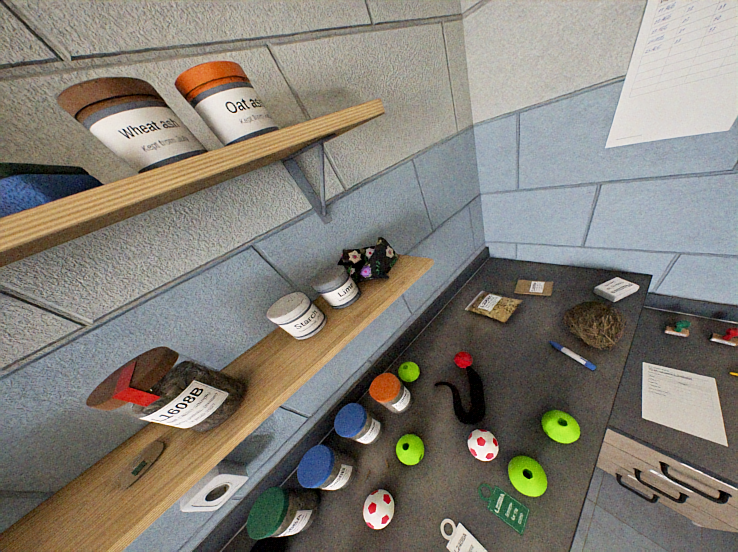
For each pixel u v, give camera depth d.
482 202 0.939
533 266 0.978
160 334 0.360
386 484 0.544
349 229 0.542
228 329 0.425
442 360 0.760
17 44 0.220
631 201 0.653
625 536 0.885
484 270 1.065
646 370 0.684
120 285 0.314
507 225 0.949
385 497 0.484
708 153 0.511
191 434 0.332
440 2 0.525
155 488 0.282
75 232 0.210
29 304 0.269
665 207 0.619
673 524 0.872
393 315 0.763
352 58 0.431
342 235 0.533
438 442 0.578
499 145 0.747
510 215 0.908
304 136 0.253
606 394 0.543
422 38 0.521
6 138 0.230
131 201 0.181
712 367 0.640
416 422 0.633
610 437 0.710
